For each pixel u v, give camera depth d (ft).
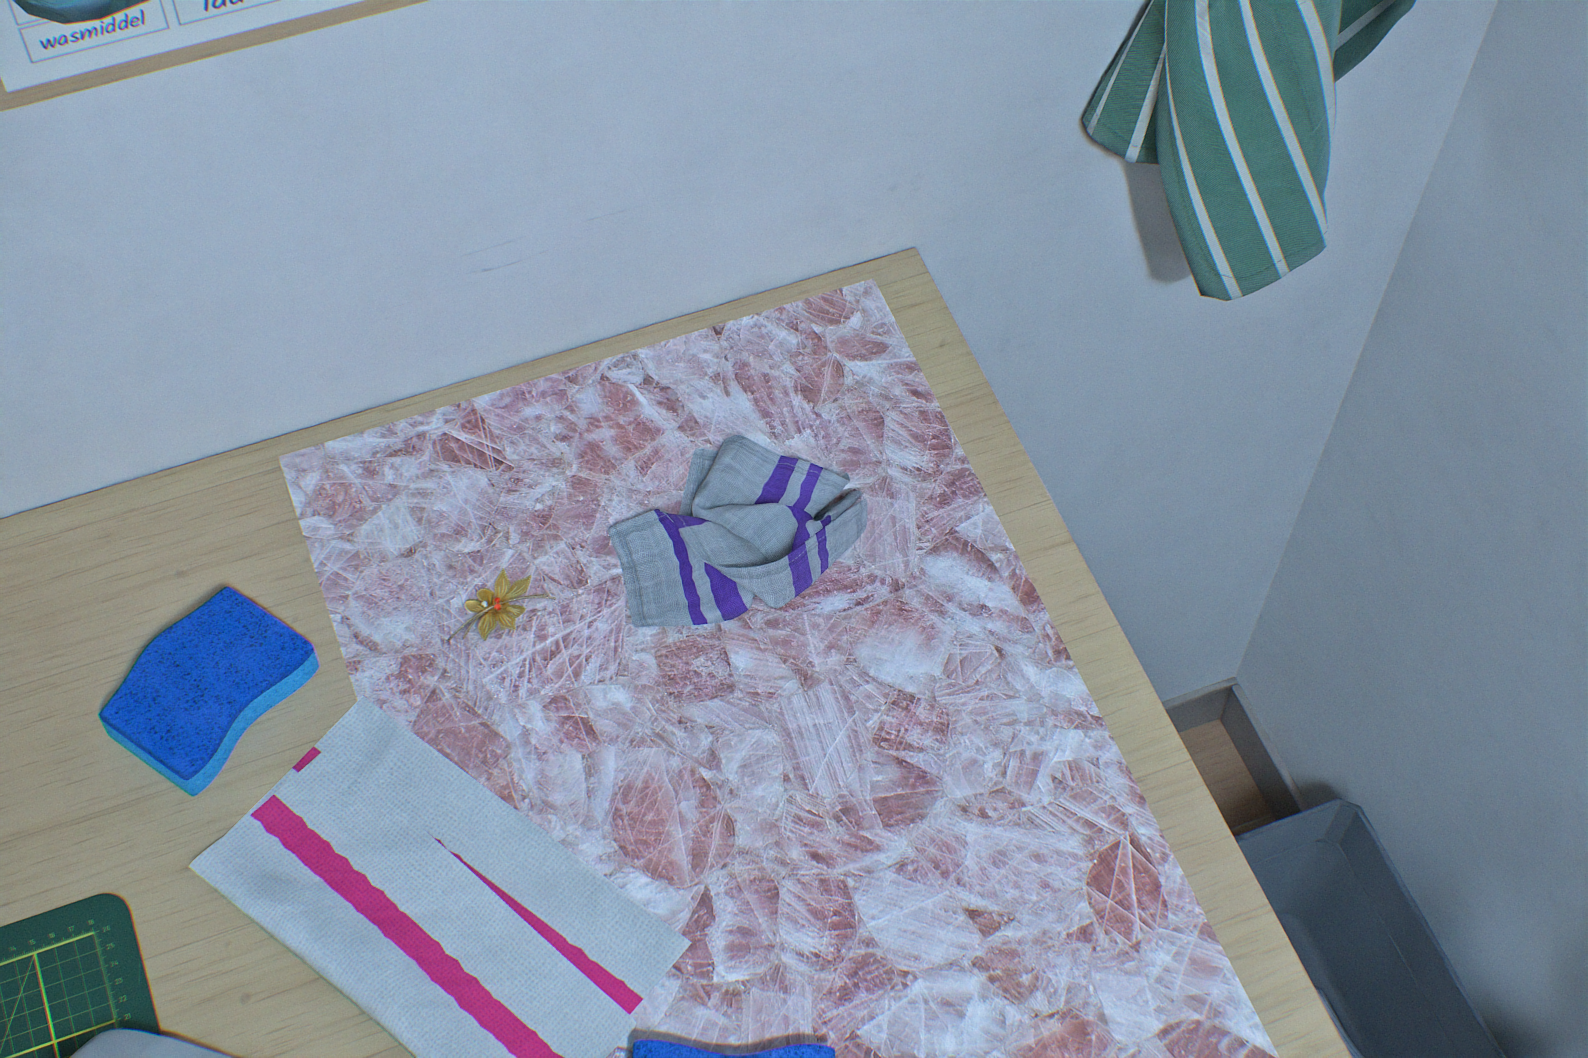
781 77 4.050
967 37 4.155
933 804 3.935
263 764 3.953
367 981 3.690
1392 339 5.564
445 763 3.953
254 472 4.281
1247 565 6.542
